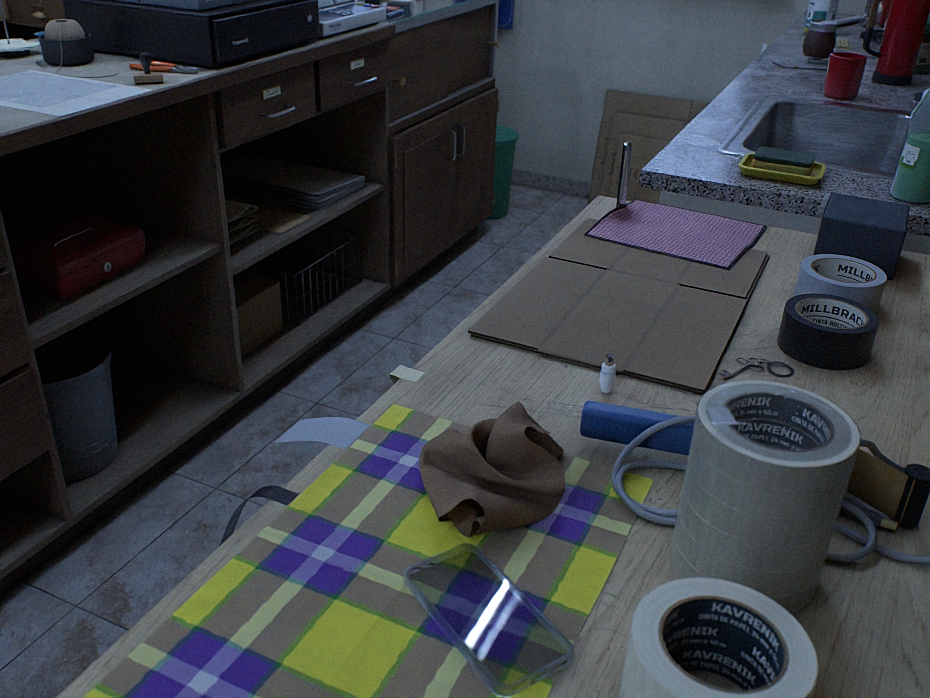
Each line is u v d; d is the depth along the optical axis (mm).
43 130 1565
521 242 3565
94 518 2016
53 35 1929
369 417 915
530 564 732
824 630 680
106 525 2027
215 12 1938
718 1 3460
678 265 1259
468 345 1054
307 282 2947
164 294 2308
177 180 2116
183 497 2122
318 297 2852
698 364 1015
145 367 2444
